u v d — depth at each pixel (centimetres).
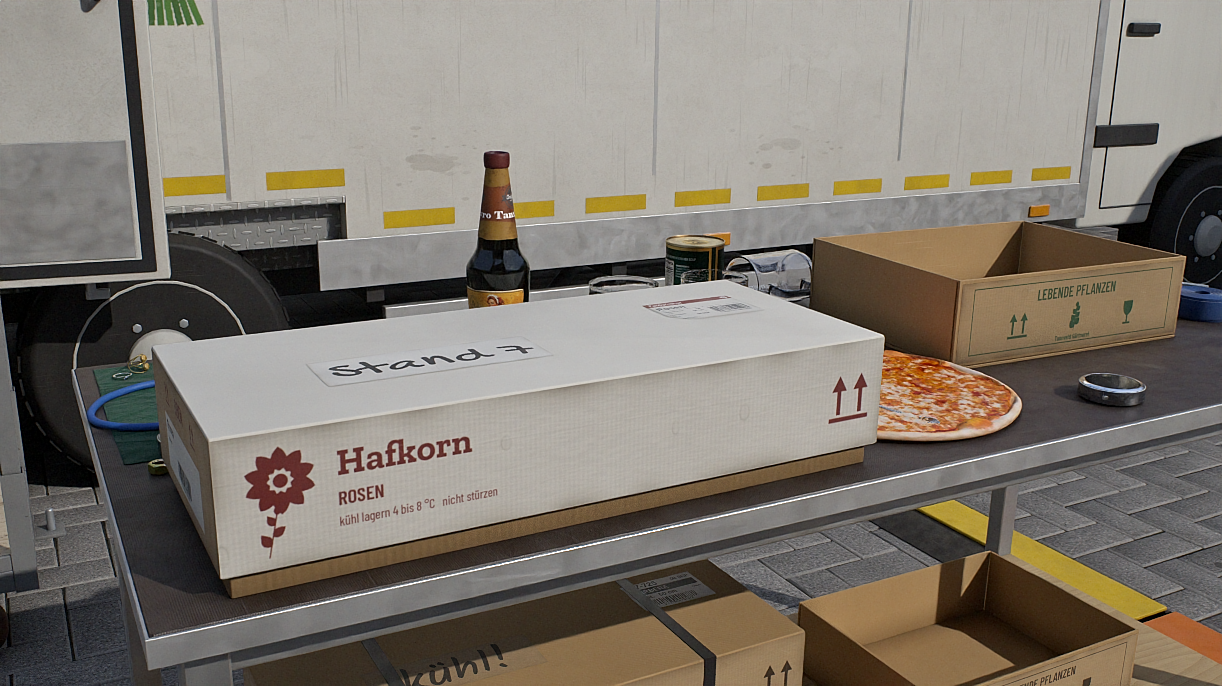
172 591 85.8
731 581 152.2
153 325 289.4
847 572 260.2
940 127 390.4
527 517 95.5
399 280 313.7
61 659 220.4
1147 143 451.4
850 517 114.1
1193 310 167.1
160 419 103.0
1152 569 262.7
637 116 335.5
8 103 243.3
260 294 300.1
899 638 188.7
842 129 371.3
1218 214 487.1
